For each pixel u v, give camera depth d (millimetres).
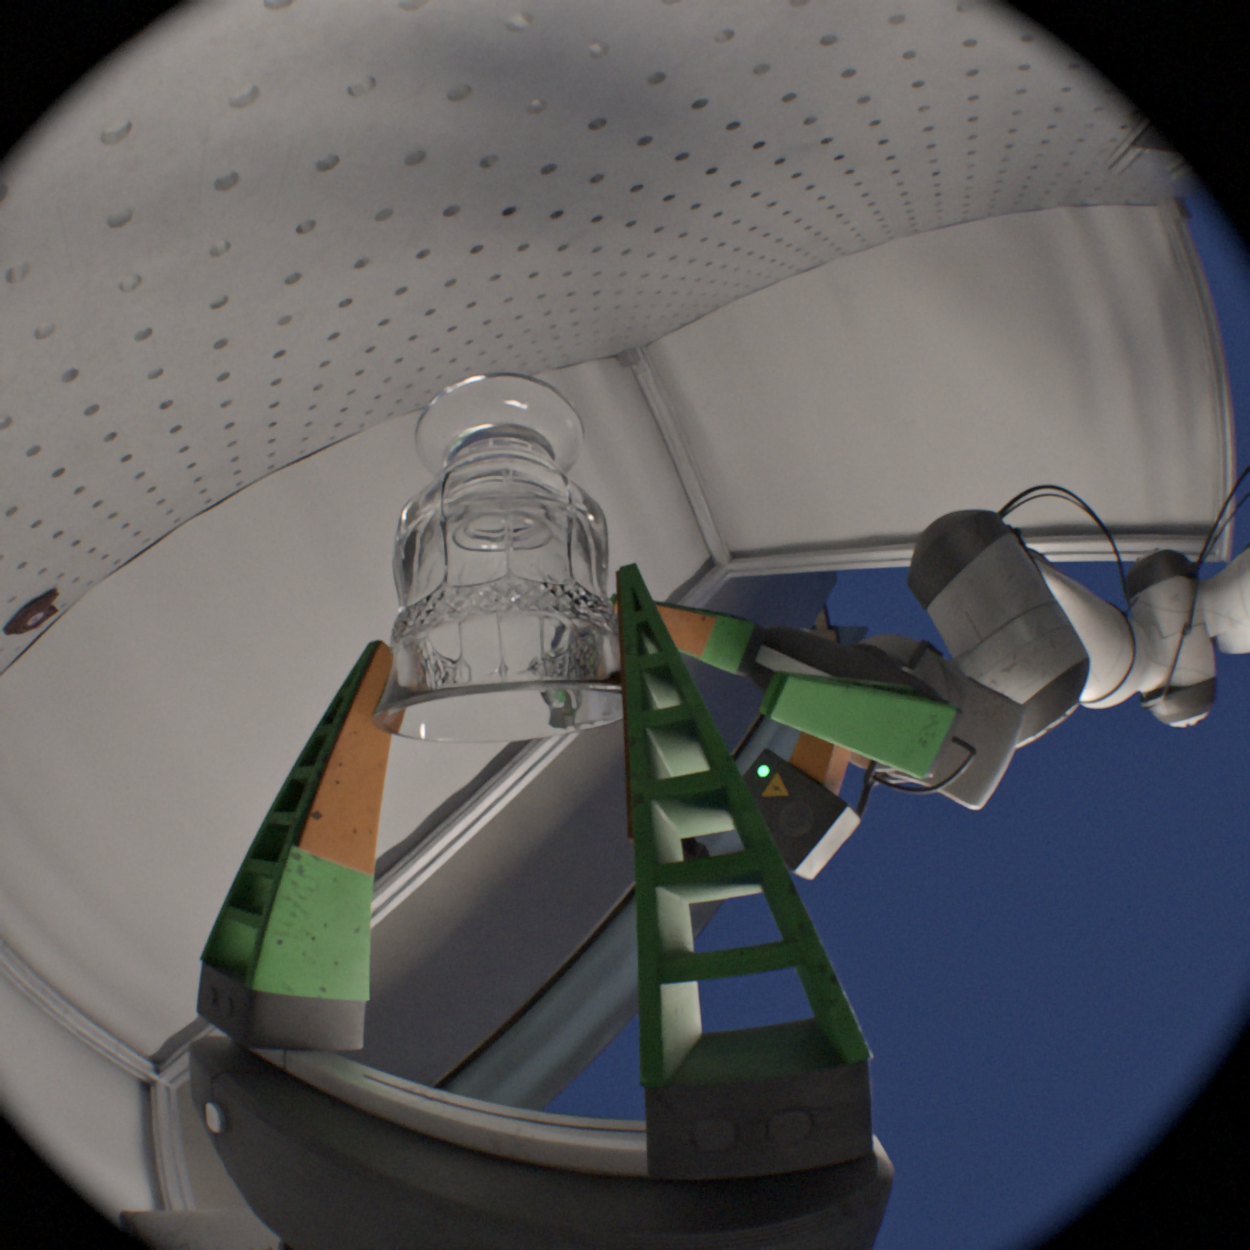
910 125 129
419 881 619
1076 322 316
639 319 678
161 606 419
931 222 365
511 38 62
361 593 613
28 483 121
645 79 107
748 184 256
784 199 295
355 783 88
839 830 196
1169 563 208
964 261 403
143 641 396
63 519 189
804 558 983
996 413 533
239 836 477
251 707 509
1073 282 273
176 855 408
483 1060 1067
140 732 390
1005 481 589
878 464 771
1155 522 362
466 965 851
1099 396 357
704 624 216
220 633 477
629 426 973
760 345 778
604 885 1134
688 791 53
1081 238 201
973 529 234
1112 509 434
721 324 802
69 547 227
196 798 439
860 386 701
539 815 989
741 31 63
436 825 693
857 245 483
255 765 506
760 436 924
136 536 341
